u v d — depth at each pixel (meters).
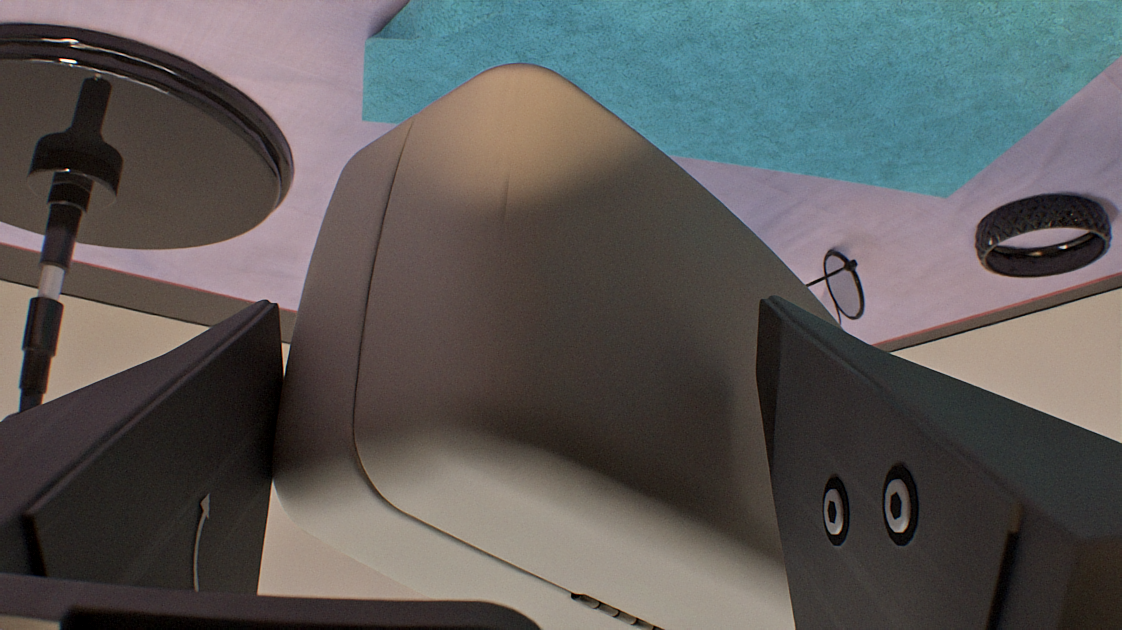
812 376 0.110
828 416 0.105
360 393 0.113
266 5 0.292
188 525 0.093
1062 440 0.076
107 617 0.050
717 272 0.144
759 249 0.160
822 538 0.106
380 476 0.110
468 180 0.120
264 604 0.052
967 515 0.072
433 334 0.109
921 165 0.380
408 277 0.117
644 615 0.142
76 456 0.072
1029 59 0.296
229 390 0.107
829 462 0.104
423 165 0.129
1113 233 0.433
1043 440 0.076
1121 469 0.069
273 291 0.569
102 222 0.432
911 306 0.557
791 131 0.361
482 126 0.126
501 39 0.310
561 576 0.129
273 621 0.051
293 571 0.643
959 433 0.079
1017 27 0.279
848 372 0.099
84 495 0.071
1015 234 0.405
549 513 0.111
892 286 0.525
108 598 0.051
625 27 0.301
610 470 0.110
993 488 0.068
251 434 0.115
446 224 0.117
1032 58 0.295
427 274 0.115
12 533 0.060
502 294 0.110
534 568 0.127
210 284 0.559
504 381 0.104
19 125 0.335
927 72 0.312
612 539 0.117
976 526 0.071
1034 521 0.064
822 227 0.452
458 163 0.123
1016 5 0.268
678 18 0.295
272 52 0.320
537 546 0.120
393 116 0.361
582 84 0.336
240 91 0.345
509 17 0.298
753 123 0.357
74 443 0.075
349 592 0.664
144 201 0.408
